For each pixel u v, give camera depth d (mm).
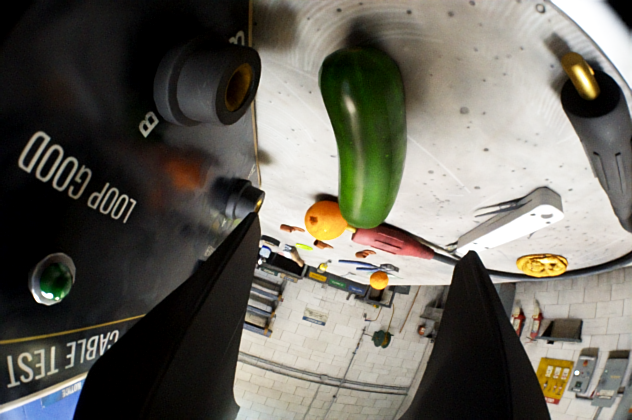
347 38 82
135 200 74
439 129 119
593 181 75
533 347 1719
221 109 68
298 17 75
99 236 59
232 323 66
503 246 219
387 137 99
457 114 102
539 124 75
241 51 56
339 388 3277
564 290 1638
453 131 115
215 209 171
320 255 684
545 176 103
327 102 90
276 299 3266
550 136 76
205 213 154
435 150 137
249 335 3340
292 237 570
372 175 126
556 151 81
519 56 50
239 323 73
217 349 57
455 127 111
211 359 53
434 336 3753
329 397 3248
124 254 77
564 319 1465
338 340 3571
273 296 3258
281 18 77
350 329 3658
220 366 60
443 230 246
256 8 72
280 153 212
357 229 282
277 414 2999
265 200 364
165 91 54
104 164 50
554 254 176
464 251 236
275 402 3069
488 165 125
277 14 75
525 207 129
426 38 67
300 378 3234
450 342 63
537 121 74
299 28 82
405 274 548
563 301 1591
